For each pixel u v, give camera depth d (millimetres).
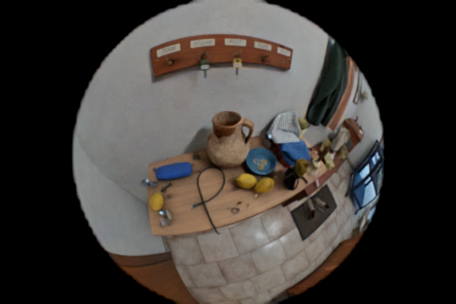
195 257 712
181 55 184
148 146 384
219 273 606
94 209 155
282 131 493
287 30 151
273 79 335
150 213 300
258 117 471
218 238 865
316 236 736
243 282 520
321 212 912
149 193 348
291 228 876
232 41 187
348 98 361
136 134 319
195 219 309
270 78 329
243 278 558
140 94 226
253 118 467
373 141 535
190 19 99
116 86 152
